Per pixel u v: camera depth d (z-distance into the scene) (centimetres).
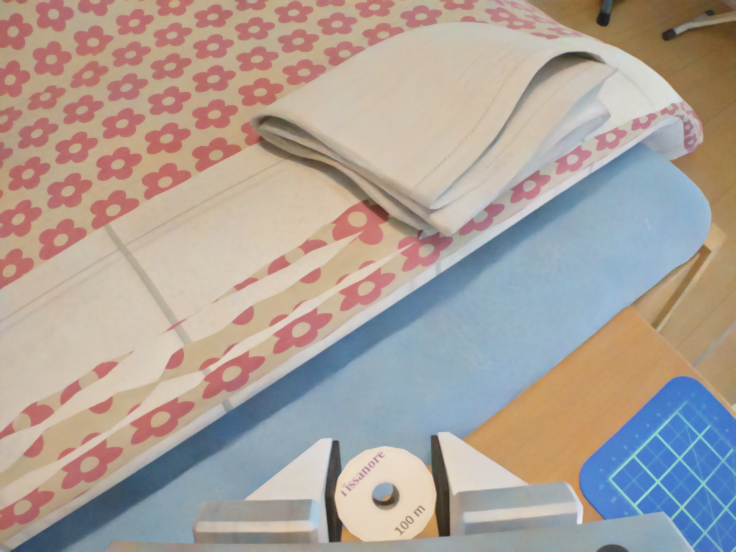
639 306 84.4
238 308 57.0
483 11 95.1
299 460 16.6
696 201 82.8
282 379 67.5
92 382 52.5
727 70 186.9
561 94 62.9
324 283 59.2
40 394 51.7
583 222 79.1
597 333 47.6
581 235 78.0
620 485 40.7
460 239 64.2
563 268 75.2
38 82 85.6
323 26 93.3
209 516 12.7
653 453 42.0
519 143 61.4
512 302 73.0
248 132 80.1
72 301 58.9
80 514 58.4
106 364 53.4
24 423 50.1
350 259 60.5
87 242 69.8
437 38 70.7
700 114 173.2
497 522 12.4
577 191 82.0
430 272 63.6
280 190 66.4
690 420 43.3
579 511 12.4
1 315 62.6
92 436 50.5
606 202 80.7
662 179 83.3
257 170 73.5
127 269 60.9
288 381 67.5
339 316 58.9
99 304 57.5
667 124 81.7
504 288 74.1
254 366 55.6
